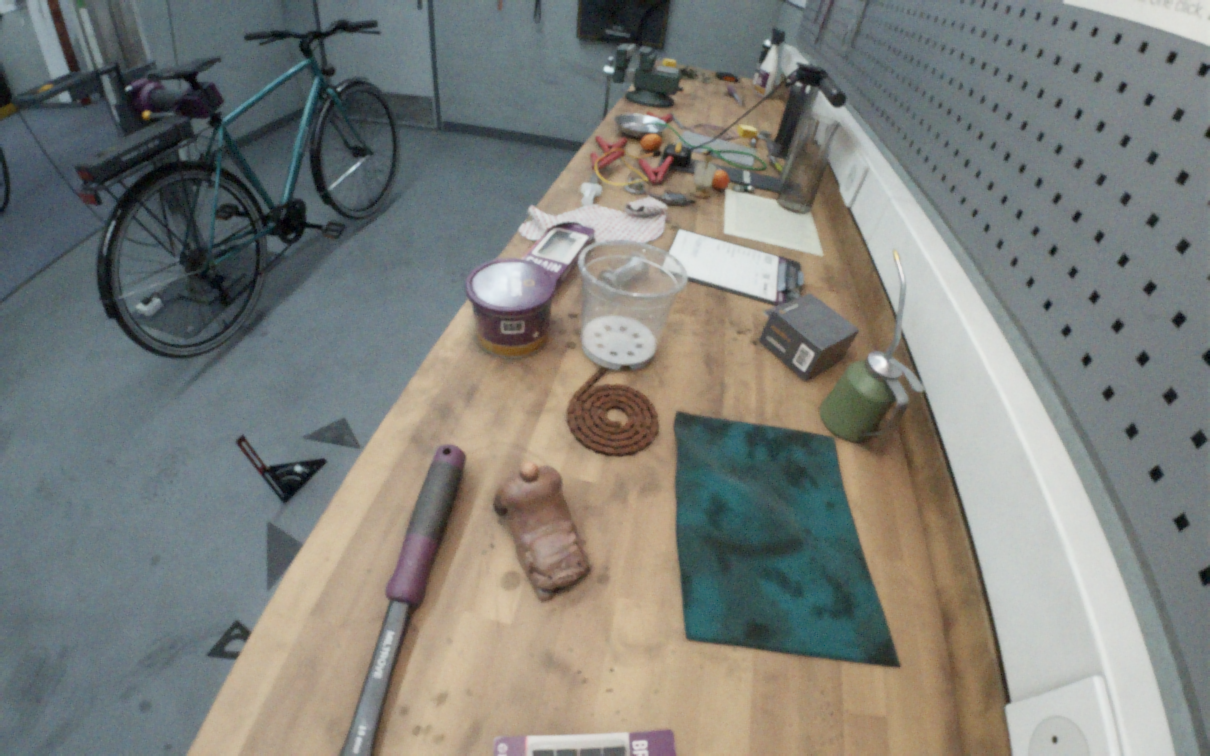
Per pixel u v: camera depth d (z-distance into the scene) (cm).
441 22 295.4
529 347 58.5
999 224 45.4
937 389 46.7
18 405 129.9
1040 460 31.6
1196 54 21.3
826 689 35.5
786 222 97.2
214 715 27.7
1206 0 19.5
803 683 35.8
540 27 289.1
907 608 41.1
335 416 153.3
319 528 40.3
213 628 99.9
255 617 104.5
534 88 318.5
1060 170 36.7
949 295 47.9
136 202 113.8
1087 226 32.9
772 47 171.2
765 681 35.8
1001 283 43.9
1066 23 35.5
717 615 39.4
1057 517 27.9
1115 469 26.7
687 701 34.2
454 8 287.8
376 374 169.0
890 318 66.6
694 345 65.1
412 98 337.6
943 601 40.9
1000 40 47.0
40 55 338.2
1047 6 38.2
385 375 169.2
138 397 144.5
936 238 58.2
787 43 214.4
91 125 338.3
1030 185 40.9
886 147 82.7
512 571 40.4
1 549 94.5
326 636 33.9
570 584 40.2
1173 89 23.8
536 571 38.2
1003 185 45.4
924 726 33.2
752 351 65.7
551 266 70.8
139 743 76.0
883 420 59.0
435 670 33.6
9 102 372.7
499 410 53.1
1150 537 22.5
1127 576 24.5
